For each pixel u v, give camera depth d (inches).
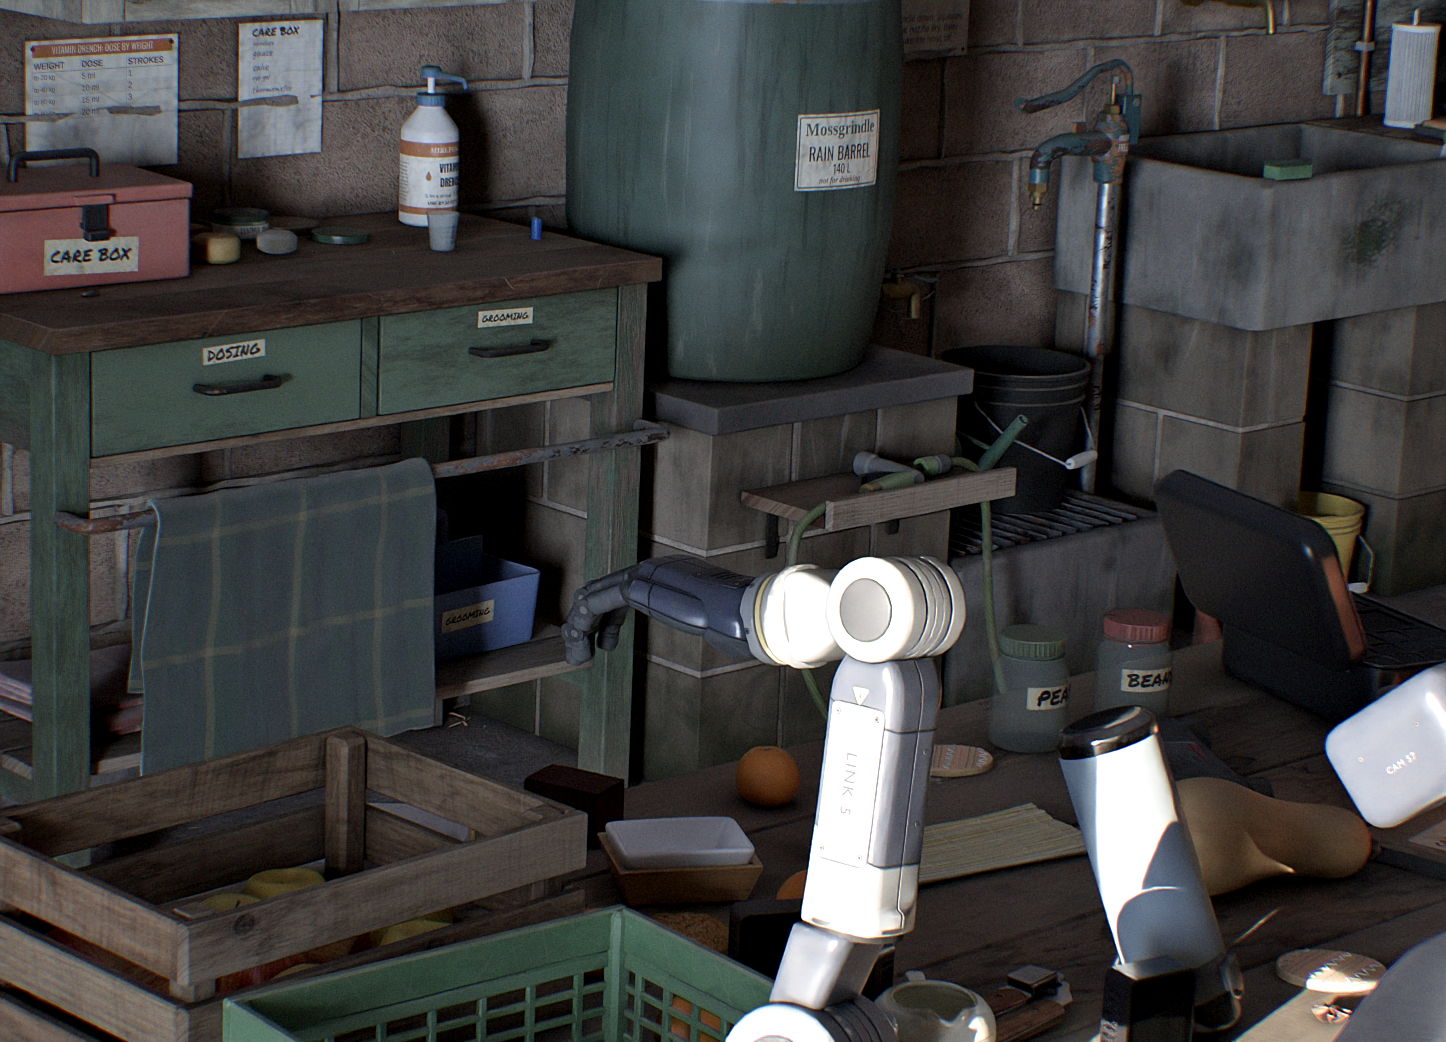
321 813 110.45
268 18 214.76
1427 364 272.15
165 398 189.24
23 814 101.95
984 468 237.52
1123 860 104.95
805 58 214.94
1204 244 256.75
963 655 235.55
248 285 196.89
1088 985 109.98
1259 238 253.21
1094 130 252.18
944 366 229.18
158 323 186.99
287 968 101.26
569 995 100.06
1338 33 286.44
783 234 217.35
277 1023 93.60
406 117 223.60
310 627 195.26
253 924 95.05
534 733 232.16
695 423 215.25
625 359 211.80
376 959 98.68
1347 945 114.39
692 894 115.16
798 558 222.57
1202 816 116.48
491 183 229.57
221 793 107.27
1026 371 253.92
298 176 218.80
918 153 256.73
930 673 85.72
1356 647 134.04
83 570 188.02
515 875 102.06
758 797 124.75
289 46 215.89
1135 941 105.51
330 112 219.41
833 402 220.55
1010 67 261.50
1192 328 259.80
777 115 215.21
